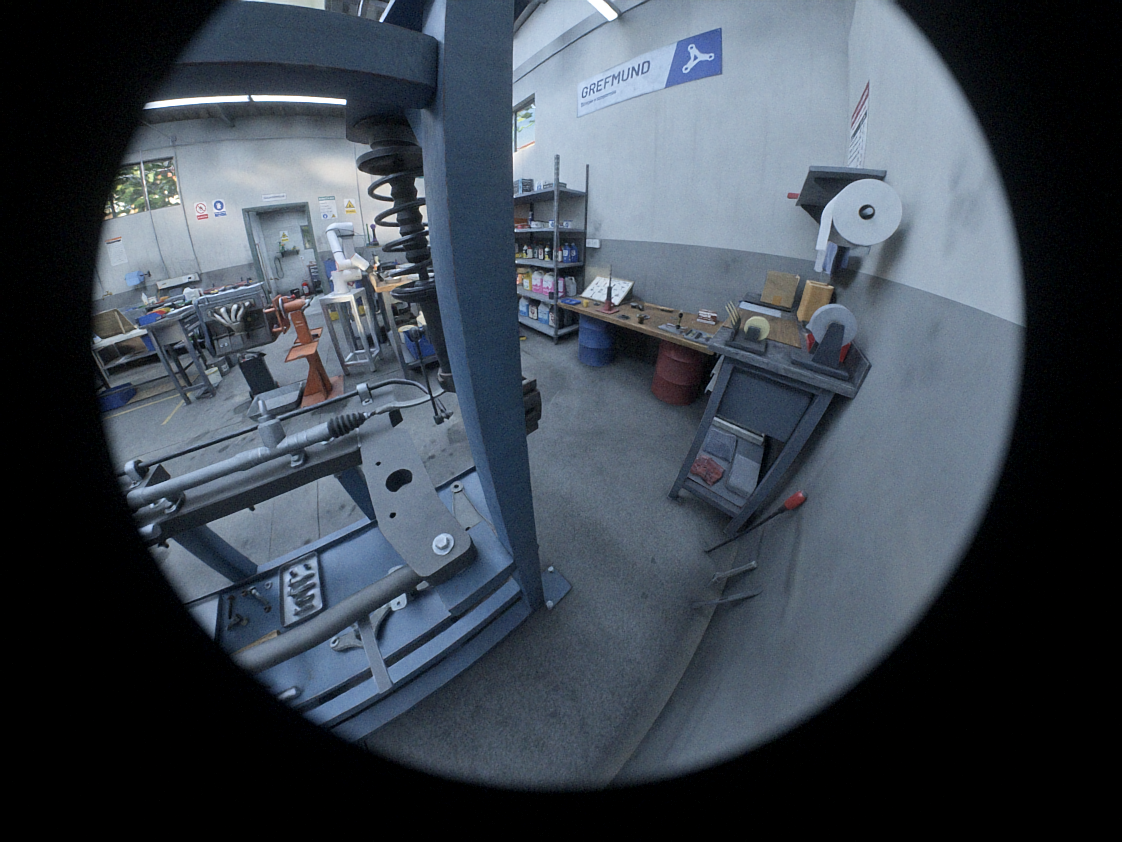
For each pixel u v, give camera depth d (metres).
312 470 0.434
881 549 0.172
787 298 1.177
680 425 1.547
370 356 2.027
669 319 1.793
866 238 0.398
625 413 1.687
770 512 0.679
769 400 0.690
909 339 0.289
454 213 0.158
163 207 1.567
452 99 0.129
